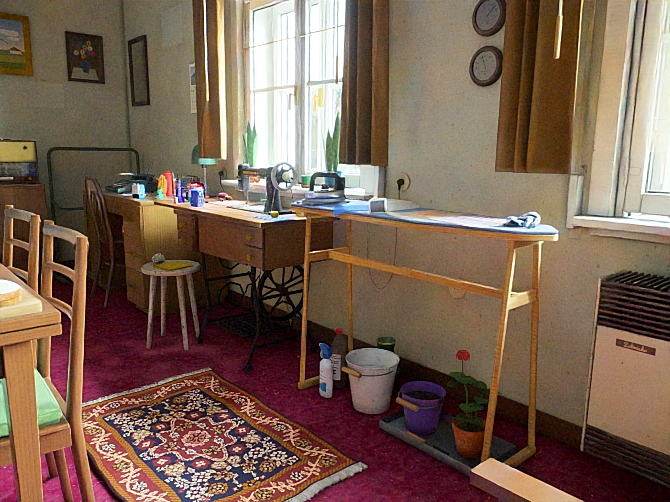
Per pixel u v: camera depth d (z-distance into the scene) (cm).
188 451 197.0
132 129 494.6
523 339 216.3
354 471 187.0
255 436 207.8
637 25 176.1
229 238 271.2
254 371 270.1
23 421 113.9
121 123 495.2
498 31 210.0
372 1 230.1
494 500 172.9
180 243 302.1
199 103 338.0
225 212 278.2
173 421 218.5
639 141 179.5
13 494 172.3
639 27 175.8
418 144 245.8
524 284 213.4
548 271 205.2
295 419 222.7
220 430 211.8
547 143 176.1
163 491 173.9
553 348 207.1
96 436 205.9
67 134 466.9
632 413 164.0
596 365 170.7
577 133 191.3
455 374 200.6
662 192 178.3
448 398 243.7
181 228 305.8
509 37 179.5
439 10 229.4
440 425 219.2
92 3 464.8
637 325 160.3
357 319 290.2
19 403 112.8
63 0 450.0
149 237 343.3
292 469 186.6
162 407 229.9
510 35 179.3
